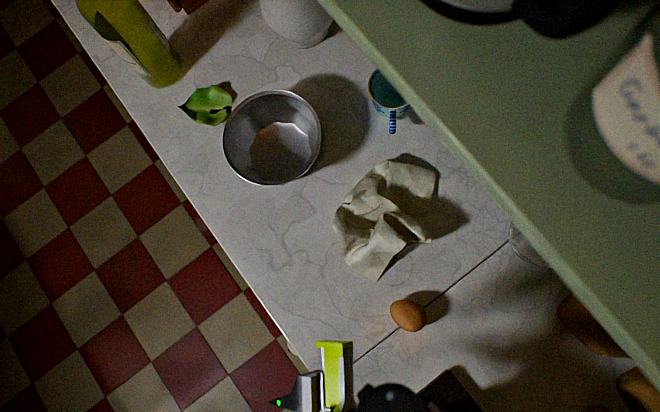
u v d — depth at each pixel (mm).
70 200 1726
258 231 744
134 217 1688
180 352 1580
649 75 216
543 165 319
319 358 698
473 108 332
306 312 713
